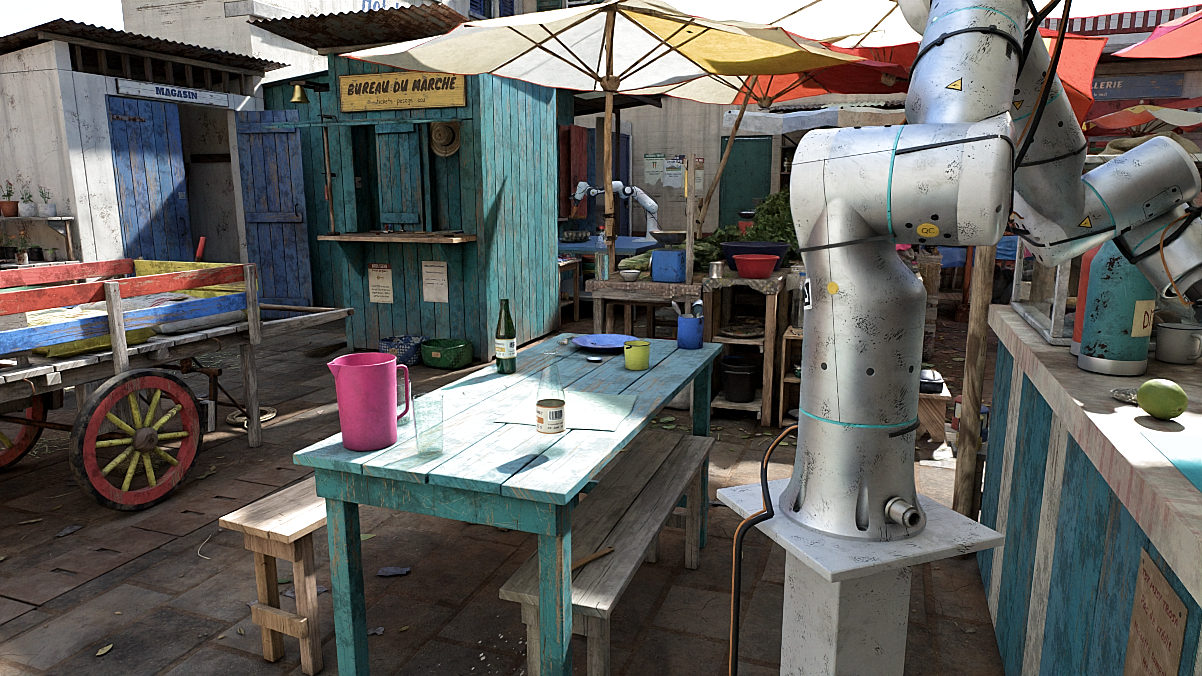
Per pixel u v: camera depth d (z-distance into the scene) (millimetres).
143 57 6254
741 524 828
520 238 5898
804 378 834
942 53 794
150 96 6246
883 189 737
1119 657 1099
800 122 8200
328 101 7253
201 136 7606
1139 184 1033
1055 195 1046
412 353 5405
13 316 2647
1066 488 1454
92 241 5884
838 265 771
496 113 5410
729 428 3996
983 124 716
